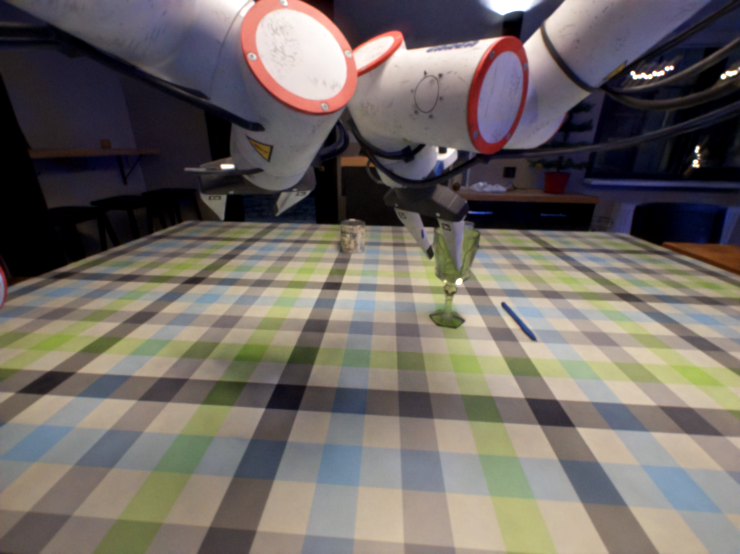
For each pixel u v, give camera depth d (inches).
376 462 13.15
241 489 12.05
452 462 13.20
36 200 57.32
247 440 14.04
